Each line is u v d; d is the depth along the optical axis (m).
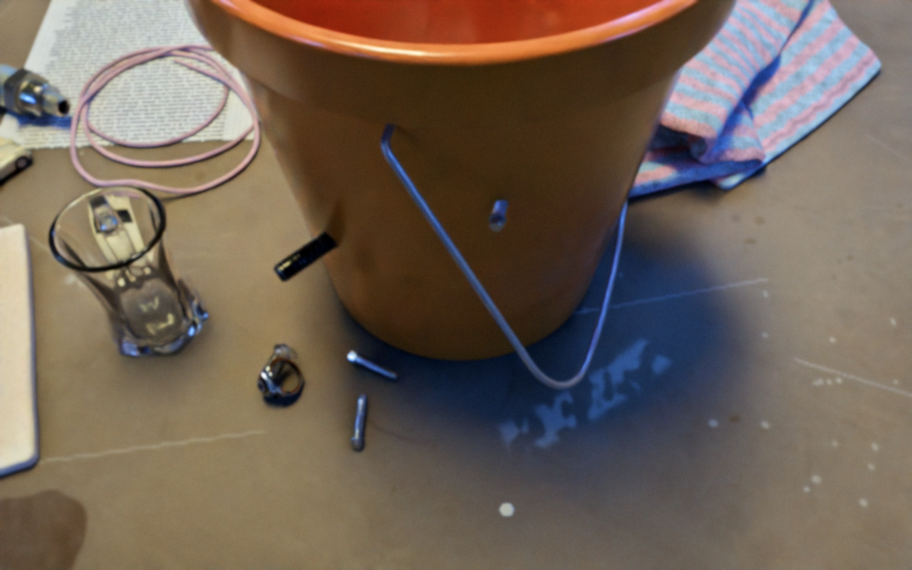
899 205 0.602
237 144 0.654
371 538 0.461
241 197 0.619
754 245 0.582
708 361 0.525
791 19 0.692
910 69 0.693
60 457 0.494
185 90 0.693
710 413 0.503
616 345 0.534
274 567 0.452
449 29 0.550
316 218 0.438
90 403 0.516
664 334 0.538
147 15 0.758
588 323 0.545
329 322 0.549
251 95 0.385
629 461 0.485
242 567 0.452
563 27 0.523
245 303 0.560
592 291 0.560
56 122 0.672
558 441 0.494
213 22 0.321
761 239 0.585
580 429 0.498
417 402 0.512
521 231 0.396
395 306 0.473
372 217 0.394
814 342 0.532
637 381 0.518
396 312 0.479
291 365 0.520
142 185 0.607
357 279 0.468
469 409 0.508
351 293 0.497
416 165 0.347
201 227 0.602
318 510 0.471
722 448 0.489
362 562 0.453
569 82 0.298
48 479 0.486
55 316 0.556
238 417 0.508
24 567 0.455
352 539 0.460
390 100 0.301
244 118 0.671
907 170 0.623
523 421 0.502
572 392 0.514
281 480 0.482
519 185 0.362
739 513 0.465
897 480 0.475
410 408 0.509
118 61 0.715
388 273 0.439
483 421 0.503
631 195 0.605
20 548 0.461
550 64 0.289
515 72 0.289
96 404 0.515
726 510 0.466
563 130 0.336
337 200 0.397
